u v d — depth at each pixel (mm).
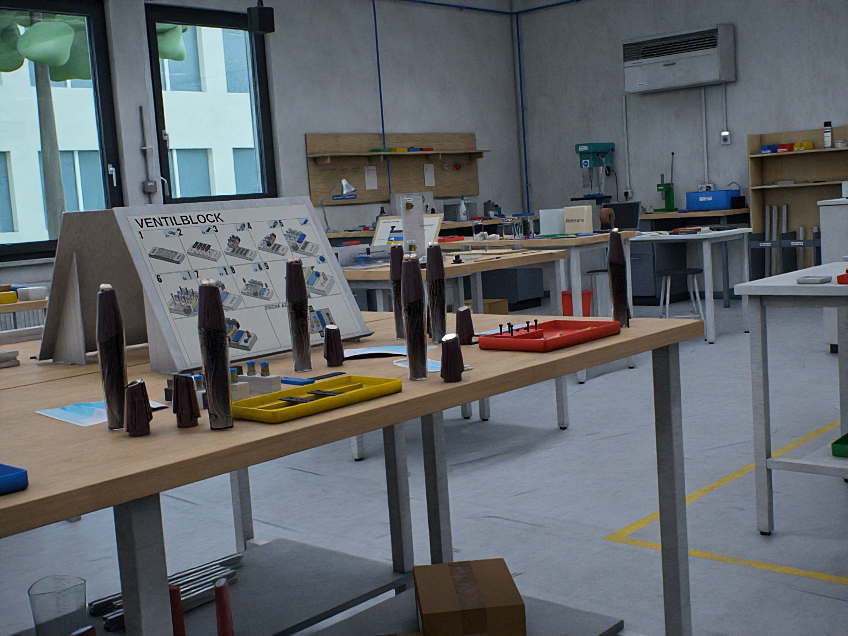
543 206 11489
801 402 5386
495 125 11289
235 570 2693
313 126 9414
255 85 9039
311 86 9388
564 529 3638
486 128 11180
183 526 3988
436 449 2551
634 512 3772
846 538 3353
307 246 2167
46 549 3823
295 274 1783
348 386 1570
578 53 10965
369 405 1463
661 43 10033
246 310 1987
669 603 2169
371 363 1844
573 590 3080
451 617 2092
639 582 3106
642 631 2764
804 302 3258
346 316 2146
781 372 6240
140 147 8134
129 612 1244
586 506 3883
